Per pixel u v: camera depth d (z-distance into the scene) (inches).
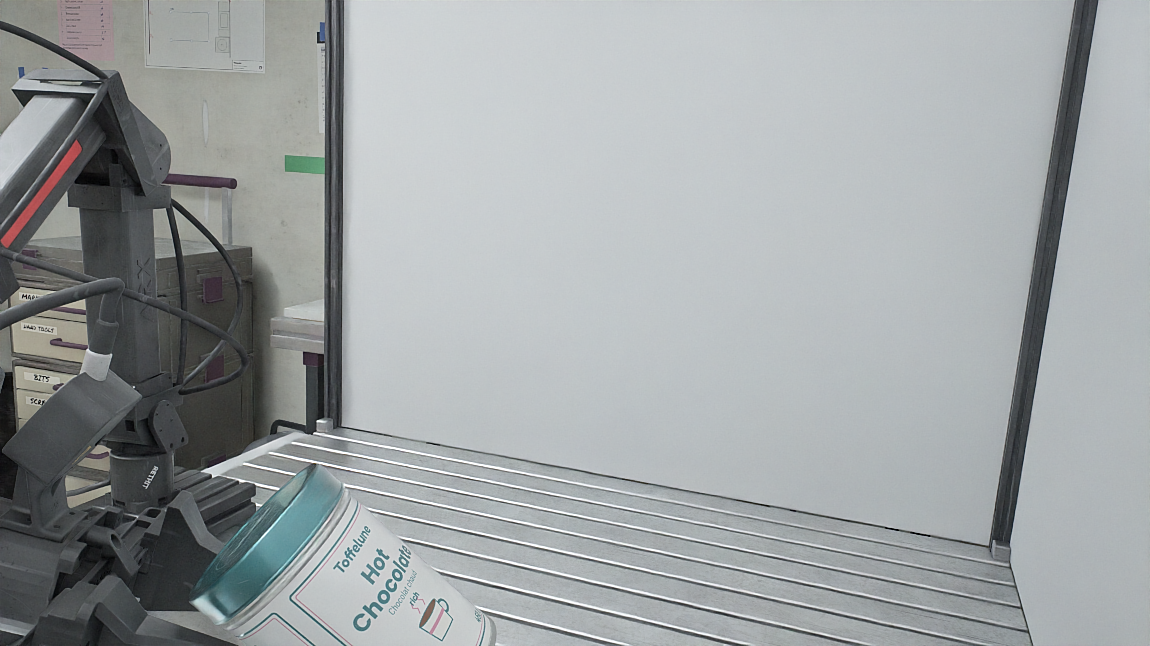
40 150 28.55
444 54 47.56
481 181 48.00
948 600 36.21
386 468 47.35
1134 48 29.10
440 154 48.61
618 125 44.82
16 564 15.57
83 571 16.46
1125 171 28.24
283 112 100.02
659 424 46.64
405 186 49.70
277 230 102.87
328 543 16.04
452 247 49.27
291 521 15.72
